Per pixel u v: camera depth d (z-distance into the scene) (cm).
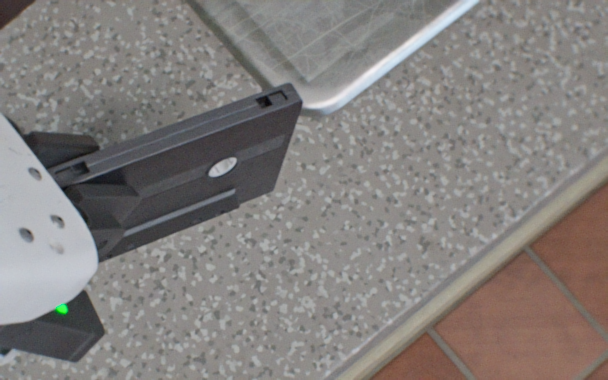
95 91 57.6
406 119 57.2
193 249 55.5
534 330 147.0
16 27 58.6
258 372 53.9
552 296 148.2
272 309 54.7
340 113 57.3
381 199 56.1
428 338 146.8
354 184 56.3
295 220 55.8
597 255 149.5
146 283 55.0
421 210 55.9
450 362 145.9
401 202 56.0
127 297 54.8
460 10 58.5
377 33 58.1
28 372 53.9
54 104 57.5
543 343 146.6
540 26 58.4
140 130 57.1
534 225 127.4
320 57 57.8
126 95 57.6
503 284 148.6
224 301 54.8
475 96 57.5
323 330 54.4
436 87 57.6
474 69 57.8
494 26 58.5
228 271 55.2
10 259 31.6
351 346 54.2
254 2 58.6
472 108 57.3
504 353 146.3
